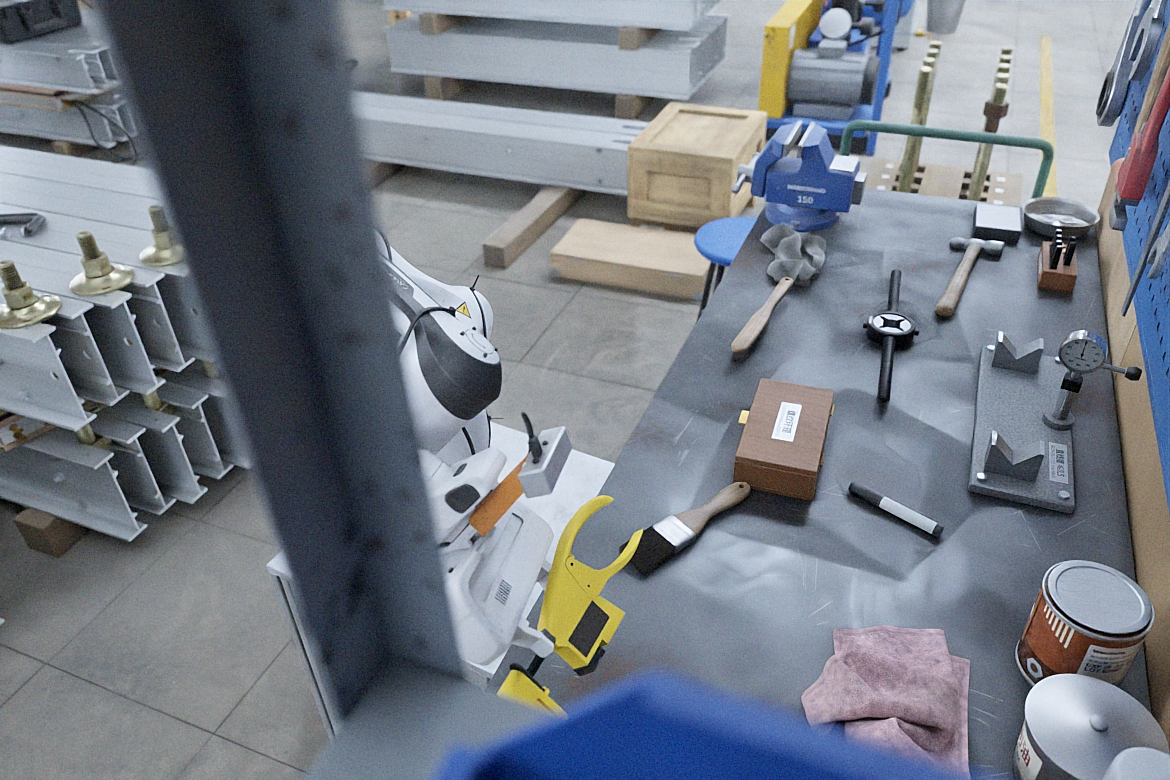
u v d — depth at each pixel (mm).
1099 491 1240
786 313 1654
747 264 1815
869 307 1662
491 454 814
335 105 215
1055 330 1577
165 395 2296
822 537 1186
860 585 1116
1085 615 917
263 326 249
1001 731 947
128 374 2151
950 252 1829
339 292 251
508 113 4159
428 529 299
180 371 2385
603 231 3567
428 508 293
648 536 1174
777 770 204
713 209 3532
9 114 4797
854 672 951
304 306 260
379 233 234
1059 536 1173
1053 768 834
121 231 2280
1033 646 974
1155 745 832
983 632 1052
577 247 3460
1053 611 931
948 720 916
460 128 4013
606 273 3391
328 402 282
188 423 2339
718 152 3434
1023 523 1195
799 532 1195
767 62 4365
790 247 1792
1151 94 1322
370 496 302
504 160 4042
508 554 849
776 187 1932
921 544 1170
